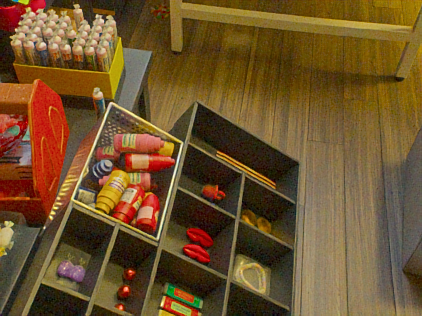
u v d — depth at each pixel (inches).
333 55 87.35
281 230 41.02
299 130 76.03
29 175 40.77
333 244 63.75
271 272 39.44
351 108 79.28
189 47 87.80
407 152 73.79
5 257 33.78
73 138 44.26
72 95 45.57
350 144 74.51
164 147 37.01
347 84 82.77
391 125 77.13
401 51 88.29
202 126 42.23
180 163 36.32
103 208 32.49
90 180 36.52
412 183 65.48
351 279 60.83
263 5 96.14
